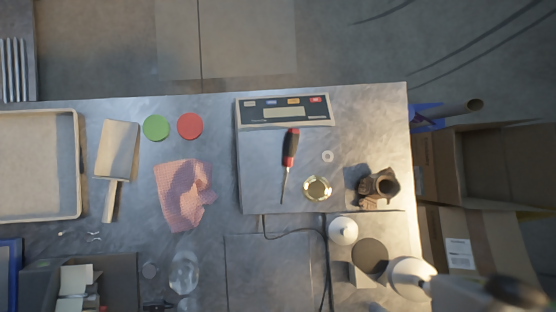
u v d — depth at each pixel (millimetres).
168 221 918
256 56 1845
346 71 1843
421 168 1449
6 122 928
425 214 1373
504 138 1373
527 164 1324
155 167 925
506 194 1384
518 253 1369
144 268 899
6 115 915
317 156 835
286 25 1850
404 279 726
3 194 922
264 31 1849
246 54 1845
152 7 1853
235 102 888
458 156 1525
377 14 1852
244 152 836
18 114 911
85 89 1839
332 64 1844
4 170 924
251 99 889
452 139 1274
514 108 1836
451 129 1276
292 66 1843
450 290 576
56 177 924
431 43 1847
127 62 1844
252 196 832
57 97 1838
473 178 1488
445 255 1371
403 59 1845
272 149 836
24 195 922
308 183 824
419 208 1373
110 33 1849
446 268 1376
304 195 826
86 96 1838
